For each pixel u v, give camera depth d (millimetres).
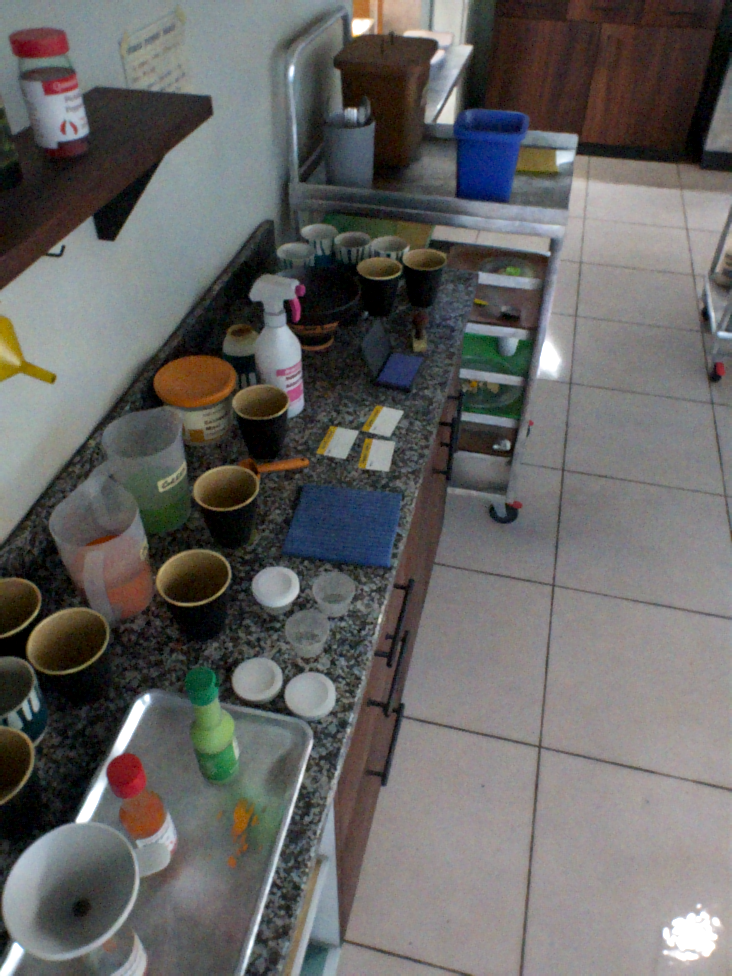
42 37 773
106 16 1053
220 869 778
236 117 1528
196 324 1440
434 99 2644
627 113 4474
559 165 1982
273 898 760
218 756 797
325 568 1076
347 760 1074
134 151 872
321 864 1150
